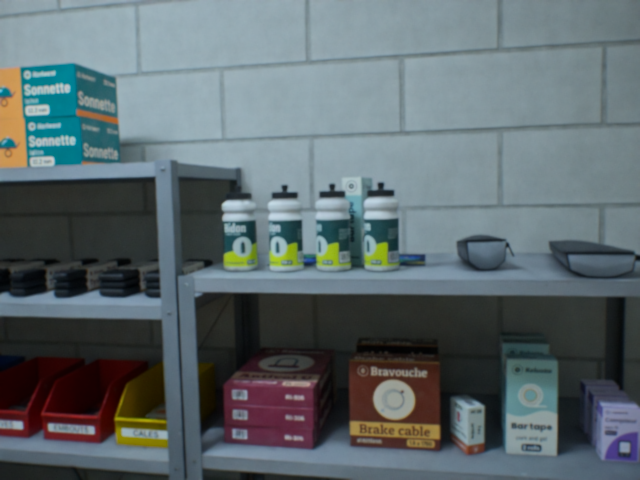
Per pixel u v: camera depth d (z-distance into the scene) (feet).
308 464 3.784
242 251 4.038
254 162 5.202
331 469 3.757
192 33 5.211
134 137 5.401
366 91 4.959
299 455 3.887
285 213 3.979
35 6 5.484
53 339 5.747
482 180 4.841
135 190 5.444
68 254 5.638
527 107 4.723
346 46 4.959
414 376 3.886
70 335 5.706
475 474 3.581
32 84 4.326
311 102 5.057
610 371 4.764
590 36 4.588
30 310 4.085
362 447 3.987
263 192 5.210
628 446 3.667
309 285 3.681
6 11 5.546
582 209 4.710
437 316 5.006
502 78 4.742
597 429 3.808
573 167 4.694
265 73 5.114
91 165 3.901
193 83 5.247
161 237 3.840
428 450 3.913
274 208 3.982
